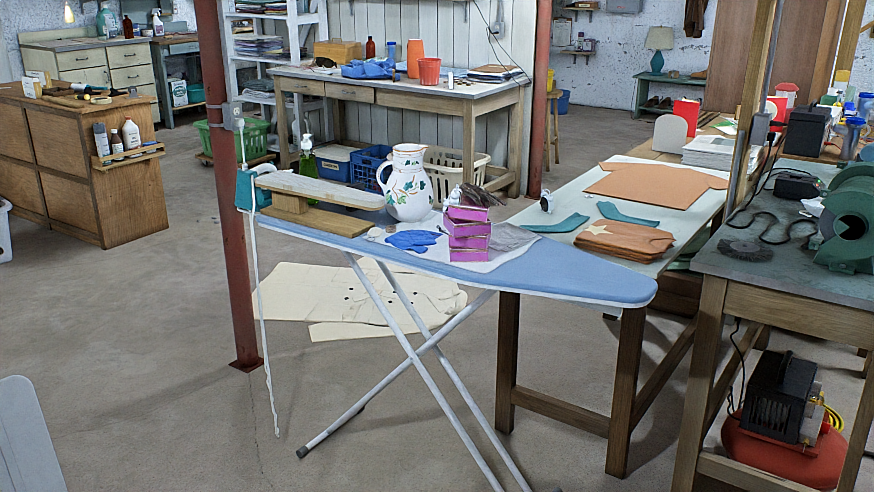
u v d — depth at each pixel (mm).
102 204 4239
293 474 2472
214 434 2677
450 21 5135
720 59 4155
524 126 5063
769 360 2393
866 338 1859
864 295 1814
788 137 3032
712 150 3129
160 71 7025
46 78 4519
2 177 4803
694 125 3635
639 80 7448
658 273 2093
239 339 3043
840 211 1839
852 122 2909
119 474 2475
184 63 7820
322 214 2218
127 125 4199
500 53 4989
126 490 2401
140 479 2451
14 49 6356
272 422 2744
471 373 3056
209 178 5674
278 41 5975
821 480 2213
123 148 4274
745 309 2016
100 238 4303
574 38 8061
